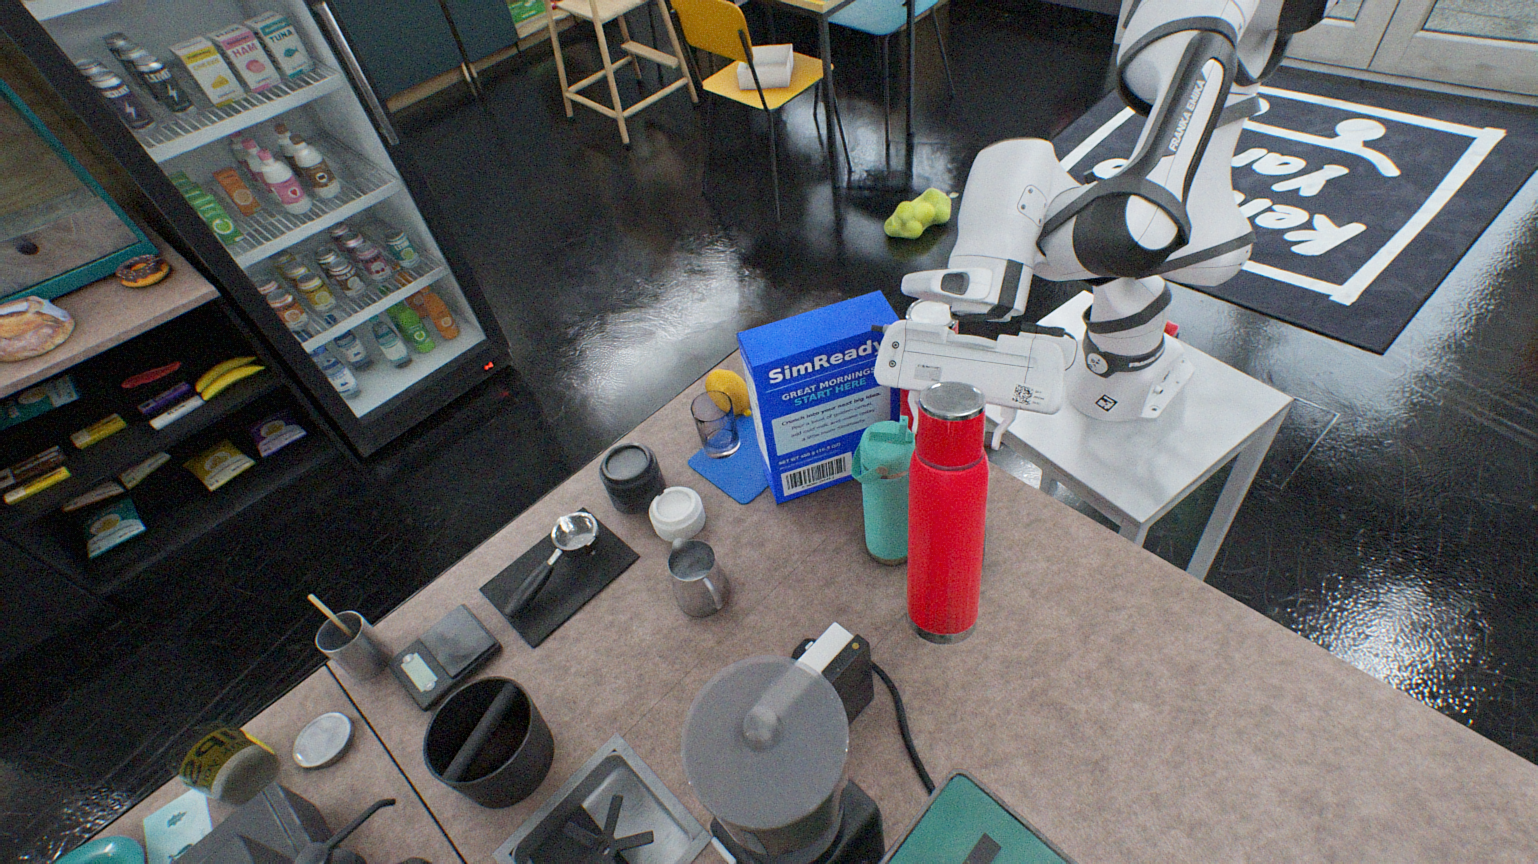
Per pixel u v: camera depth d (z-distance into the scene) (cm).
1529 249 277.9
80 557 247.4
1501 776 96.7
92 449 230.8
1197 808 96.9
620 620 121.3
